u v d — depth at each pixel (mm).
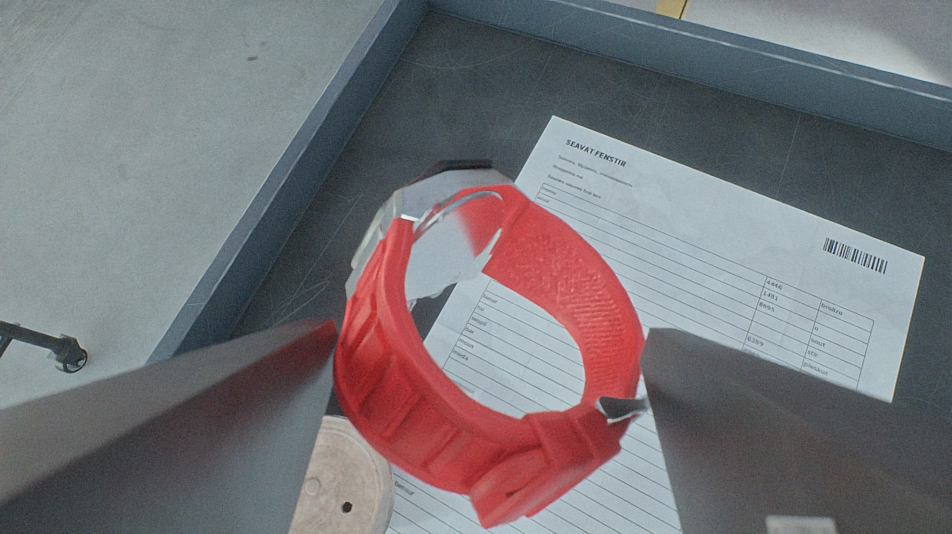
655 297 296
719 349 81
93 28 1638
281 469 79
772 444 56
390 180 338
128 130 1468
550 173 332
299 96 1478
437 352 291
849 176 318
